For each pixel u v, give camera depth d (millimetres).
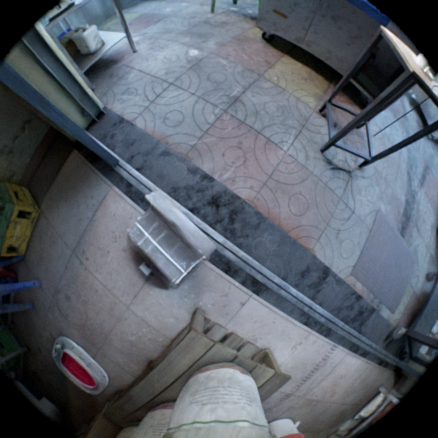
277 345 897
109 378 860
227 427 250
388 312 898
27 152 831
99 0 802
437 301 698
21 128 672
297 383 862
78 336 889
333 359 876
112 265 937
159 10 1160
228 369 530
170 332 906
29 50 275
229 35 1091
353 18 418
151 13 1155
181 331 907
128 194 970
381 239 942
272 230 955
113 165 949
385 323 889
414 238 947
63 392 807
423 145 1030
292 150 994
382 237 945
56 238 947
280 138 1000
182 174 979
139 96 1028
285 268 938
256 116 1012
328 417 793
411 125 1047
